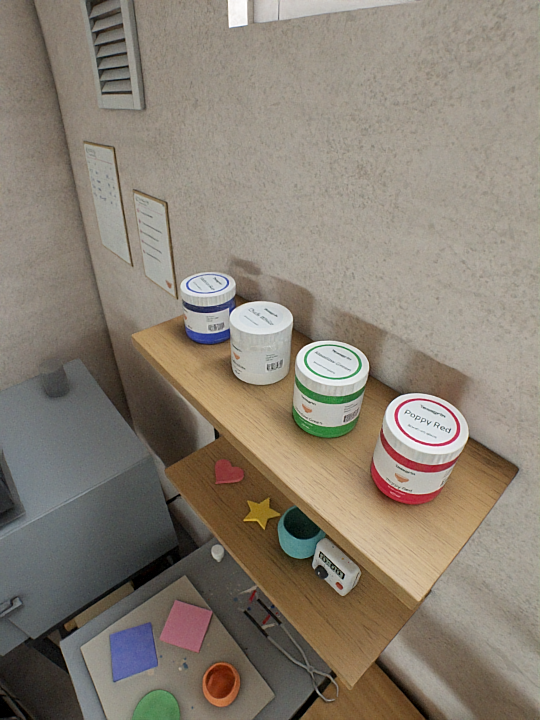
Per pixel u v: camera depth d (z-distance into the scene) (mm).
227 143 559
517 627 479
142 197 833
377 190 406
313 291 547
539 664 474
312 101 419
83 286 1371
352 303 500
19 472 889
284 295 600
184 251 788
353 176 422
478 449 417
